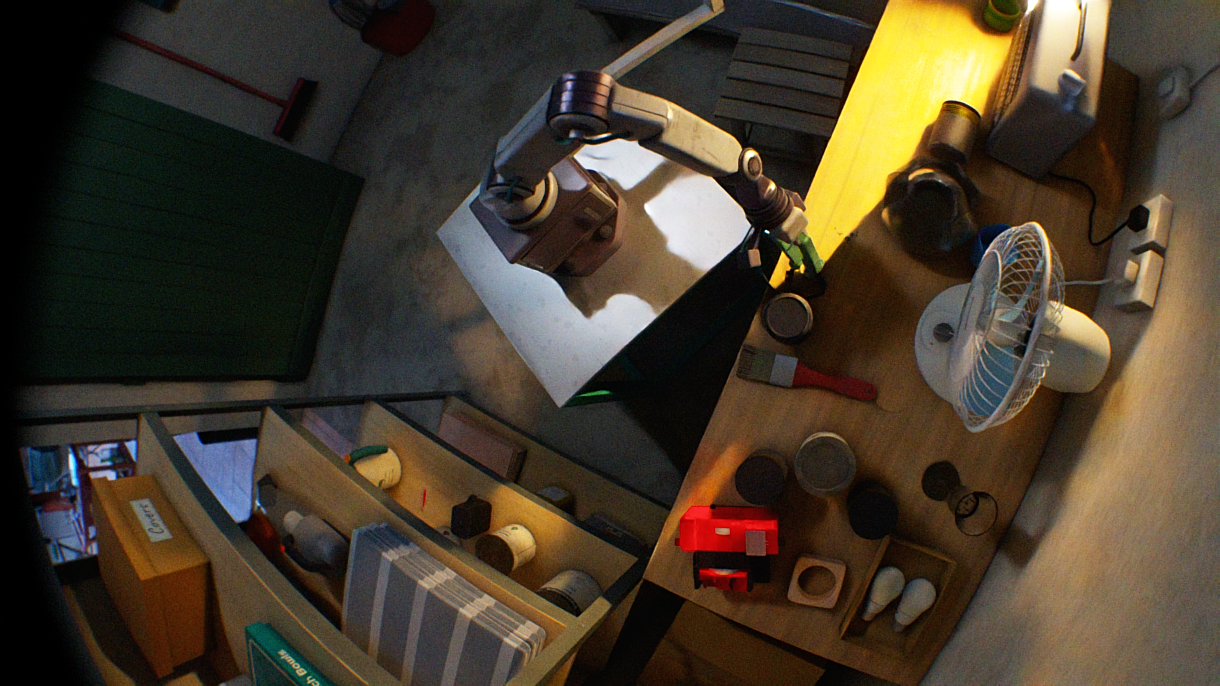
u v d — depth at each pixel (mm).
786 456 938
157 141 968
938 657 887
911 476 902
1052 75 592
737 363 950
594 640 1346
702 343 1716
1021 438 867
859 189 910
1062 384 589
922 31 878
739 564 855
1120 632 437
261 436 1057
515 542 1279
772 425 941
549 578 1363
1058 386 597
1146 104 753
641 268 1113
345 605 892
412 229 2066
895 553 903
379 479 1339
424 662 856
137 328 1134
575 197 911
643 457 1896
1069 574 607
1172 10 627
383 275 2096
